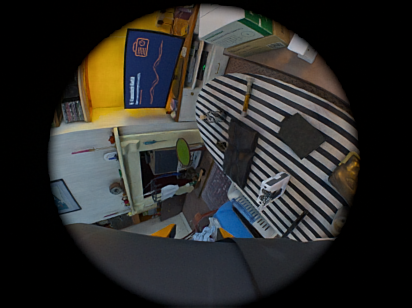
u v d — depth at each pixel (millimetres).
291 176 341
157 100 1351
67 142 990
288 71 338
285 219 372
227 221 1405
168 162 1758
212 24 285
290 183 345
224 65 1307
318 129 269
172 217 3320
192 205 2847
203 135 640
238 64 1268
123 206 1941
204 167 2151
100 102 1327
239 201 1382
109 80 1242
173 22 1116
